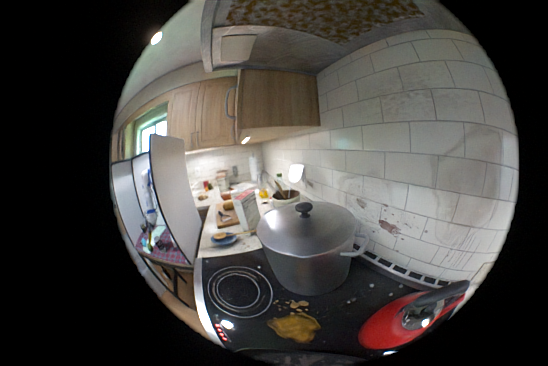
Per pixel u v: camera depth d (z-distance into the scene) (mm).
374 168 360
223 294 164
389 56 230
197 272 198
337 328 102
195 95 832
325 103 494
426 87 183
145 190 216
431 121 199
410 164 265
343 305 184
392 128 293
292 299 215
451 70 99
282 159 984
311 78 496
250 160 1426
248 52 260
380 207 353
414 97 219
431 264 175
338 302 198
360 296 205
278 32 207
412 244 252
